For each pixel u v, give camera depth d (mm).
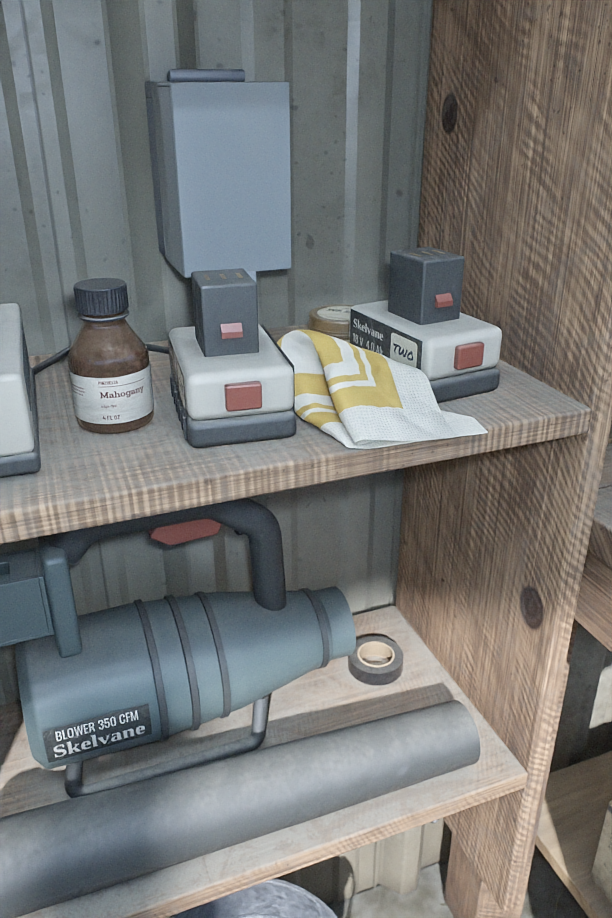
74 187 667
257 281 760
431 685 840
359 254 786
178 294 707
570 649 960
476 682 803
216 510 673
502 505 702
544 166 574
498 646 750
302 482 497
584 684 1202
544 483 638
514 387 604
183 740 771
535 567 669
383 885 1284
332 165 743
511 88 595
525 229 607
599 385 560
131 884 633
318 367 556
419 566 886
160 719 683
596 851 1096
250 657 713
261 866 648
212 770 653
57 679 655
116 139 663
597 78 511
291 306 785
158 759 750
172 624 705
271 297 771
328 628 758
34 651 668
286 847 664
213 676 697
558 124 552
